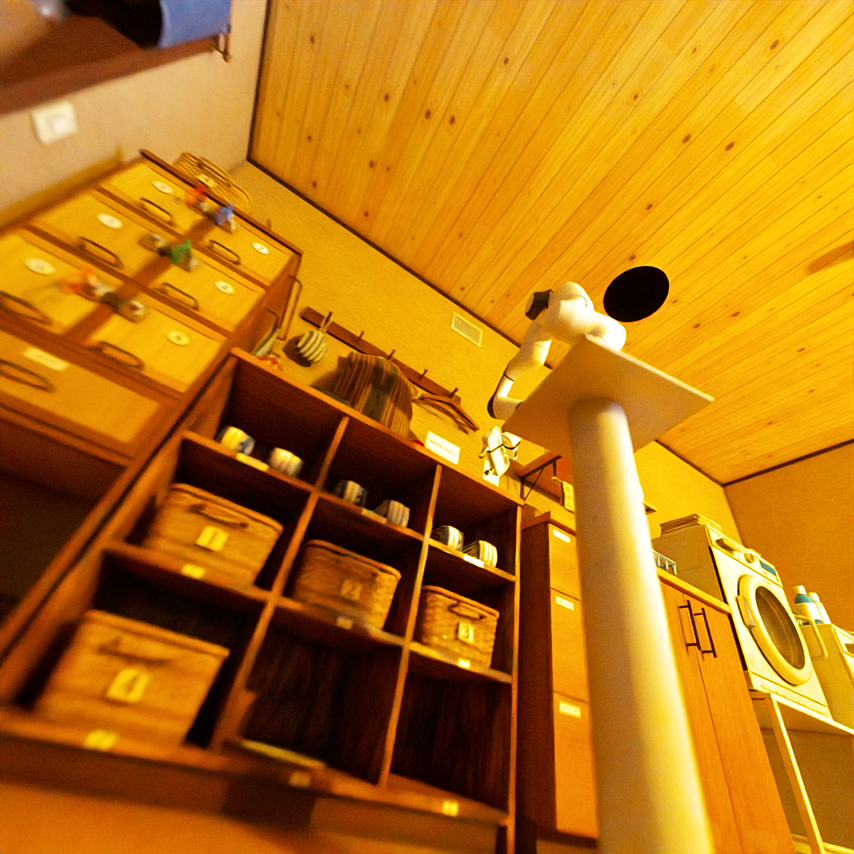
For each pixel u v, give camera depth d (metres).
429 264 2.384
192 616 1.049
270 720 1.033
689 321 2.332
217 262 1.169
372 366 1.754
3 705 0.624
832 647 1.761
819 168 1.682
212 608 1.059
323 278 1.982
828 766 1.625
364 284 2.133
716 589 1.696
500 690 1.055
